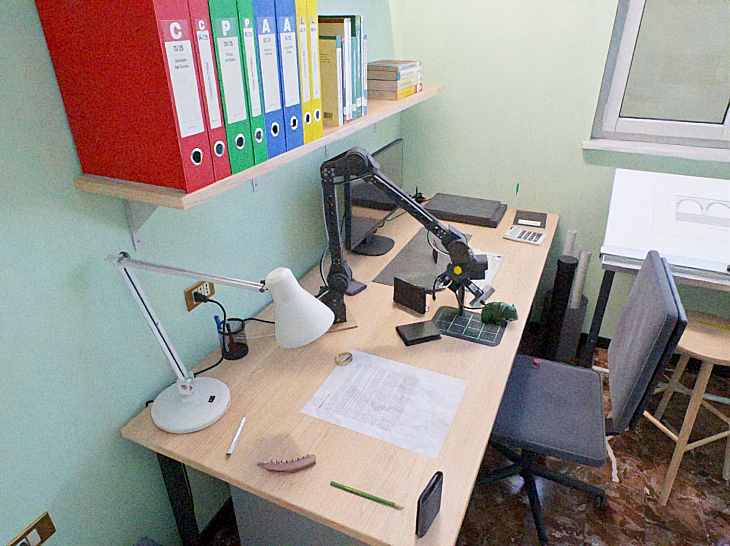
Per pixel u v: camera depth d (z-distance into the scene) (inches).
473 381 55.29
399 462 45.49
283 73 45.13
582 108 90.35
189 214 54.12
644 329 54.17
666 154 86.91
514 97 94.36
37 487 43.75
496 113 96.99
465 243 57.89
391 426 49.39
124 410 51.17
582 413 65.52
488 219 93.09
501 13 89.21
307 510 41.30
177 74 34.17
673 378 82.07
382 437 48.13
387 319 66.39
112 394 49.33
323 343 61.71
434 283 68.63
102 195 43.92
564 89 90.24
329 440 47.85
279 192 69.15
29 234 38.75
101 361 47.34
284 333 43.76
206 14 35.53
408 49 98.74
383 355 59.52
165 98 34.21
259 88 42.40
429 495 37.75
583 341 109.65
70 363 44.32
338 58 55.26
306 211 76.94
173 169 36.81
